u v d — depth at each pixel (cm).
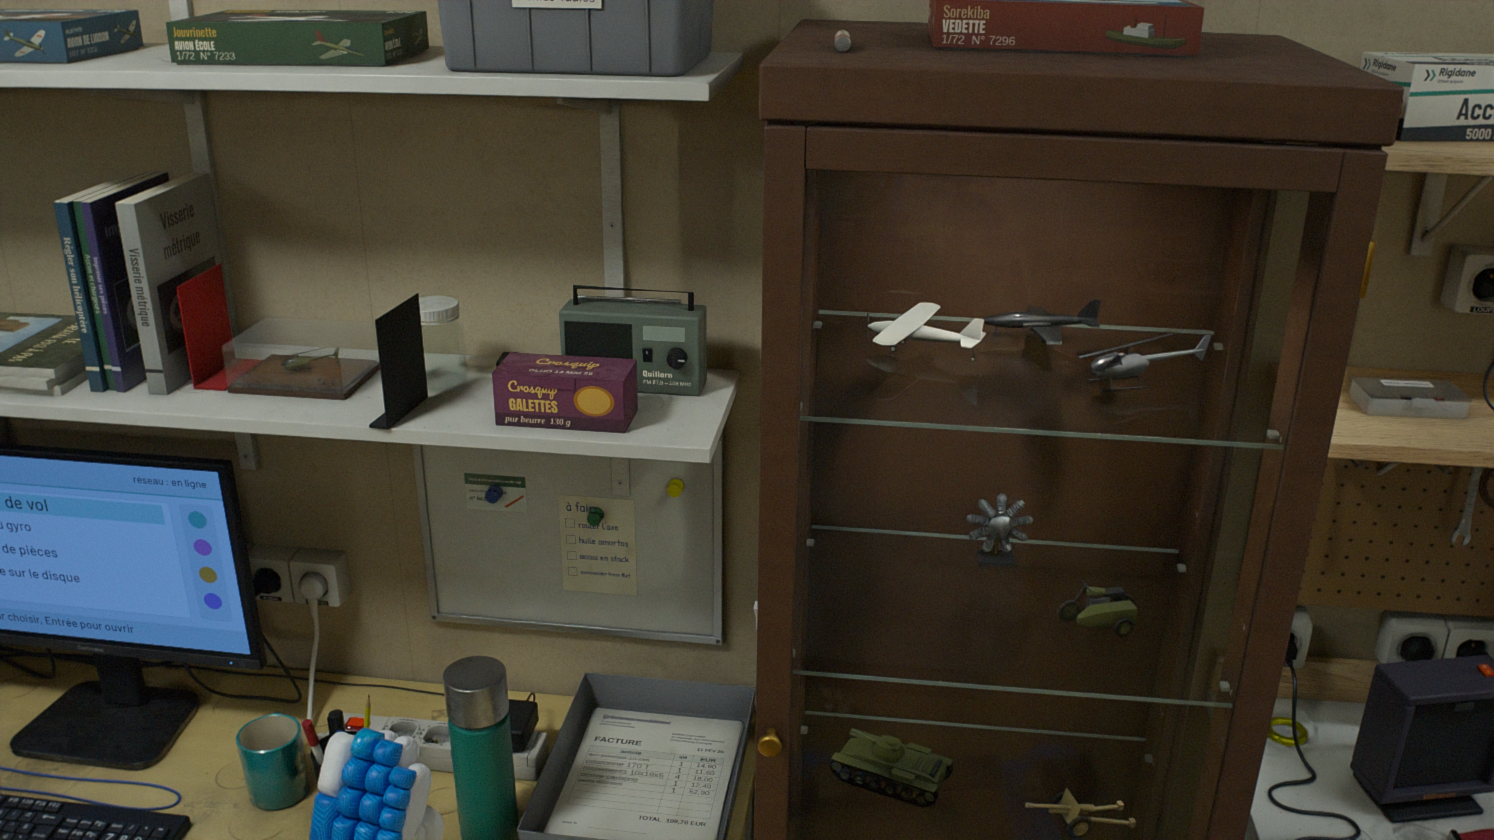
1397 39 134.5
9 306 170.1
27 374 147.1
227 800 158.8
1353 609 161.4
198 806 157.6
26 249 166.3
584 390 138.2
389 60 130.9
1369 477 150.6
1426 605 156.1
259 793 155.9
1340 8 134.1
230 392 149.3
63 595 163.9
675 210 152.7
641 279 156.7
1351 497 151.9
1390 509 151.9
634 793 160.7
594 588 173.9
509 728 148.0
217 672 184.8
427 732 167.1
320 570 175.0
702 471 164.8
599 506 168.8
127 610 163.4
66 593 163.7
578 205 154.0
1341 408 135.5
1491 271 139.1
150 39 152.7
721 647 176.2
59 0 152.3
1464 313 144.9
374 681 183.6
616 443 137.4
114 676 172.7
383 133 153.6
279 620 184.6
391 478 172.6
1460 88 118.7
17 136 160.1
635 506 168.1
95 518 158.2
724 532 169.0
